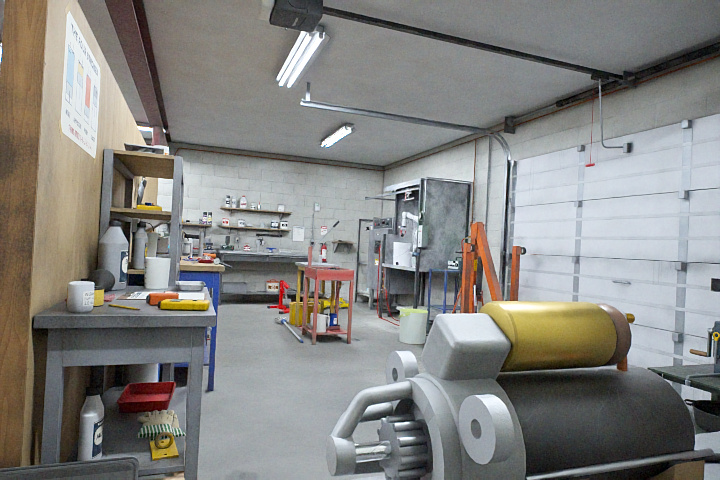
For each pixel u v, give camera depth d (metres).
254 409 3.030
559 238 4.696
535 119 5.199
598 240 4.250
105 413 1.905
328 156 8.545
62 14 1.466
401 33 3.494
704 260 3.366
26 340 1.308
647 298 3.768
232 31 3.606
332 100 5.207
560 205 4.710
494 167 5.863
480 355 0.303
